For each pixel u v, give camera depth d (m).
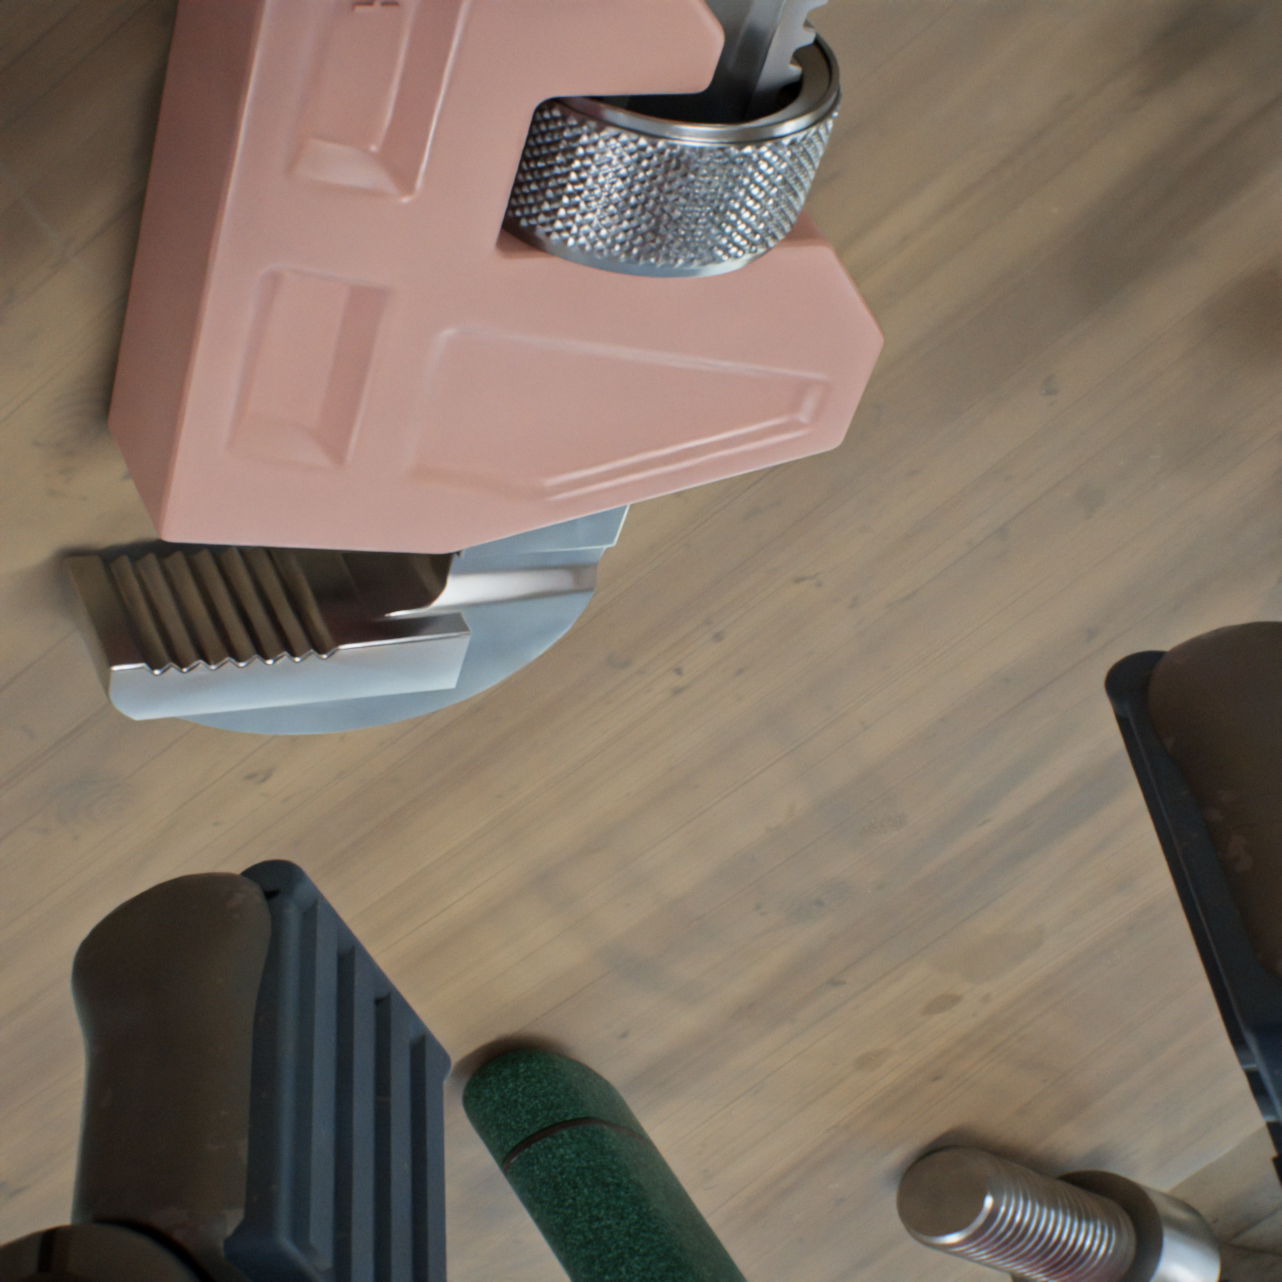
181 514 0.270
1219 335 0.353
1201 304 0.347
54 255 0.266
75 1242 0.149
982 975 0.465
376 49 0.239
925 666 0.385
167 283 0.259
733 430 0.287
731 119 0.259
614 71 0.244
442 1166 0.171
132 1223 0.150
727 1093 0.459
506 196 0.252
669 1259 0.390
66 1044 0.369
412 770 0.354
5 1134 0.379
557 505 0.285
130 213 0.266
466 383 0.270
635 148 0.248
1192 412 0.364
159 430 0.267
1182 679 0.154
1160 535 0.384
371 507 0.277
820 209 0.305
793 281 0.271
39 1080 0.373
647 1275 0.387
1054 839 0.439
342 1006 0.166
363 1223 0.156
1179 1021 0.513
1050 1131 0.527
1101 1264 0.521
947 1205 0.500
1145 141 0.319
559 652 0.347
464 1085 0.421
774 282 0.270
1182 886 0.148
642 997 0.423
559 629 0.307
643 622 0.350
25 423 0.281
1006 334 0.335
